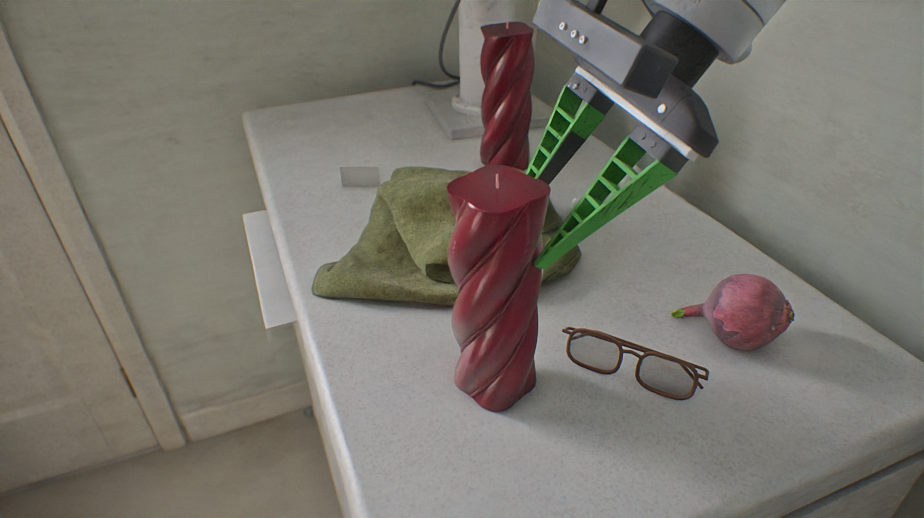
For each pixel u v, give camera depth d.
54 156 1.069
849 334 0.596
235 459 1.496
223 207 1.255
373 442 0.500
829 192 0.737
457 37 1.255
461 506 0.451
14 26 0.963
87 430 1.420
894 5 0.617
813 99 0.727
